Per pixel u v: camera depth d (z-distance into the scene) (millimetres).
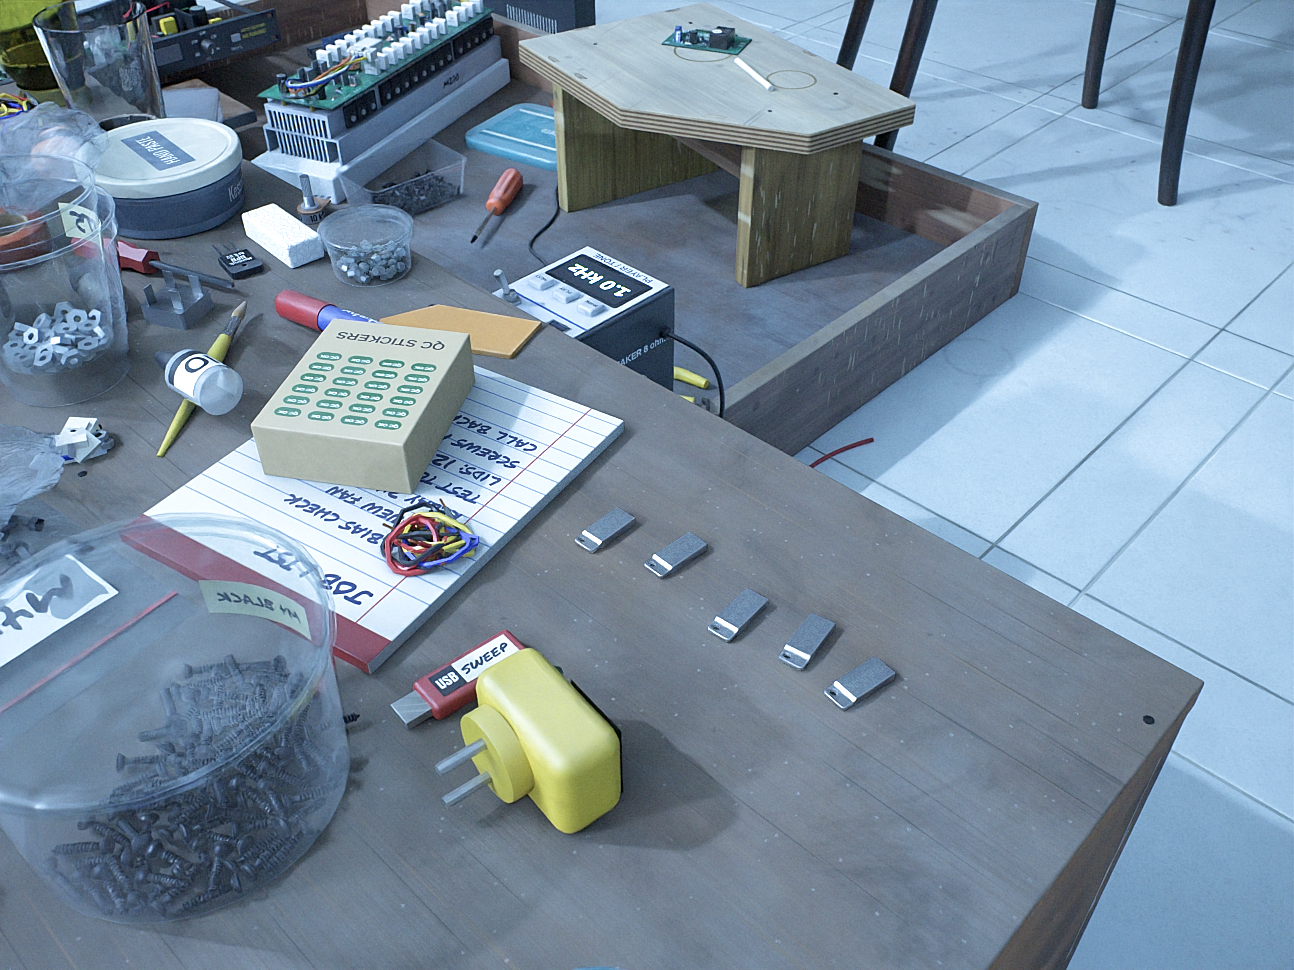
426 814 434
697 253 1382
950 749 456
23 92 902
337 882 412
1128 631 965
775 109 1211
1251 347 1293
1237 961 745
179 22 1722
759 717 469
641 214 1460
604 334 773
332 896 408
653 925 400
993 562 1028
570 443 595
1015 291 1369
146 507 568
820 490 578
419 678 485
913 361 1247
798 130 1170
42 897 408
